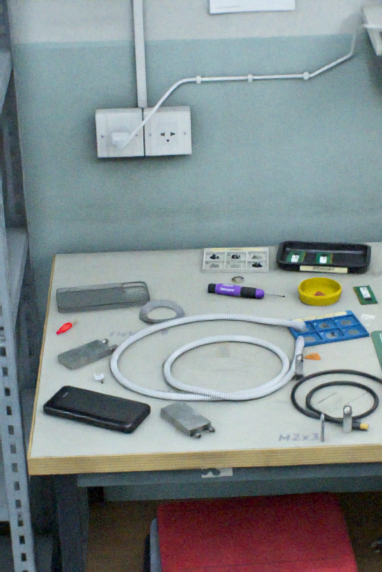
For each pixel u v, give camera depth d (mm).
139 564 2934
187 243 2952
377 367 2532
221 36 2766
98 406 2412
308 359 2561
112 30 2755
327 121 2847
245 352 2587
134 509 3092
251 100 2823
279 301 2745
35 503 3215
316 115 2840
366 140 2866
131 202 2909
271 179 2896
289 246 2910
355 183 2905
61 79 2794
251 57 2786
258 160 2878
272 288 2790
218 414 2417
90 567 2930
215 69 2794
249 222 2935
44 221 2922
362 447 2330
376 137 2864
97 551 2973
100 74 2792
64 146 2854
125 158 2868
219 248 2924
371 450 2333
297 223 2939
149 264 2889
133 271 2865
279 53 2784
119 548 2980
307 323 2664
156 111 2801
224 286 2762
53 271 2877
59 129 2838
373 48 2785
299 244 2906
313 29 2765
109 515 3077
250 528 2794
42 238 2938
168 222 2931
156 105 2777
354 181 2903
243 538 2768
